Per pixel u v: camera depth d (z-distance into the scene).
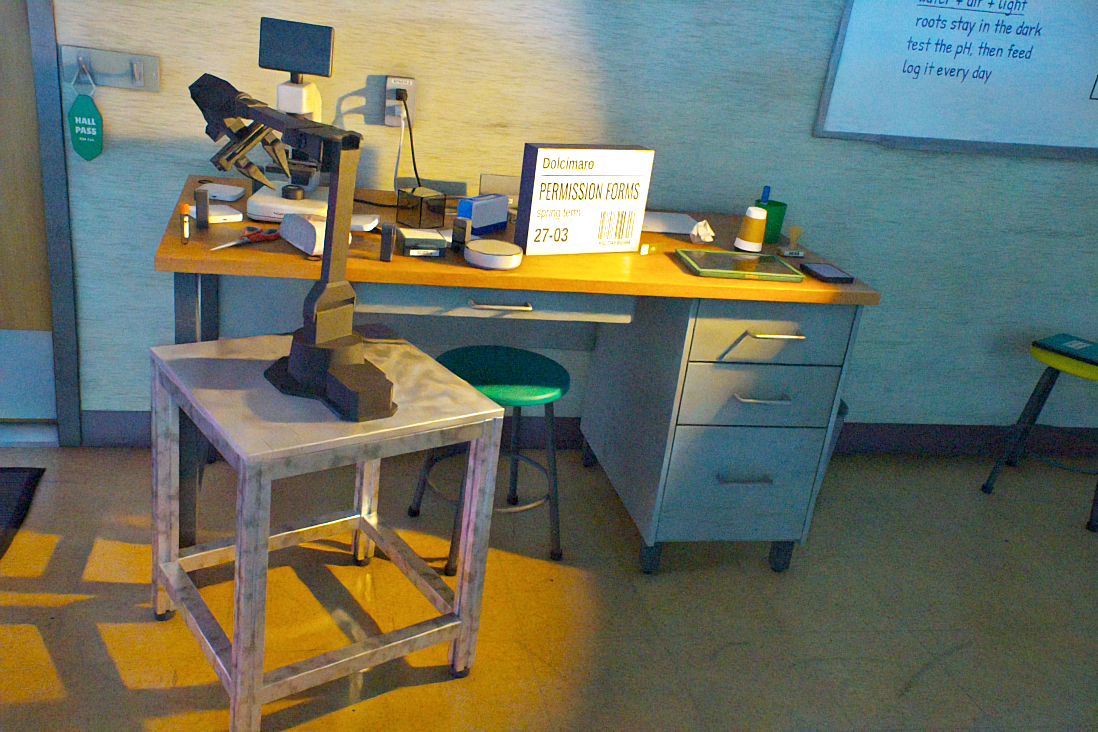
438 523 2.592
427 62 2.582
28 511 2.447
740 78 2.773
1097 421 3.483
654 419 2.394
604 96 2.711
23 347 2.751
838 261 3.050
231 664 1.811
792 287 2.213
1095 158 2.995
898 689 2.204
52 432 2.806
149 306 2.665
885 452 3.340
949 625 2.456
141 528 2.427
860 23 2.774
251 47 2.485
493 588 2.354
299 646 2.090
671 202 2.865
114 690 1.927
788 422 2.366
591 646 2.199
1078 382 3.406
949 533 2.883
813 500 2.466
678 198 2.865
